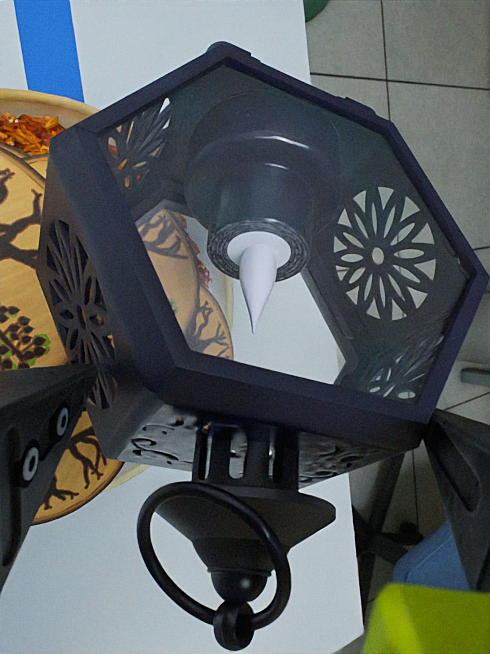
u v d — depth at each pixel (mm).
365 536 1340
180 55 341
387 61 1405
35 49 295
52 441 96
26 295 177
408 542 1462
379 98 1401
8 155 176
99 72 315
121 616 350
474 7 1572
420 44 1465
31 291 178
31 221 178
